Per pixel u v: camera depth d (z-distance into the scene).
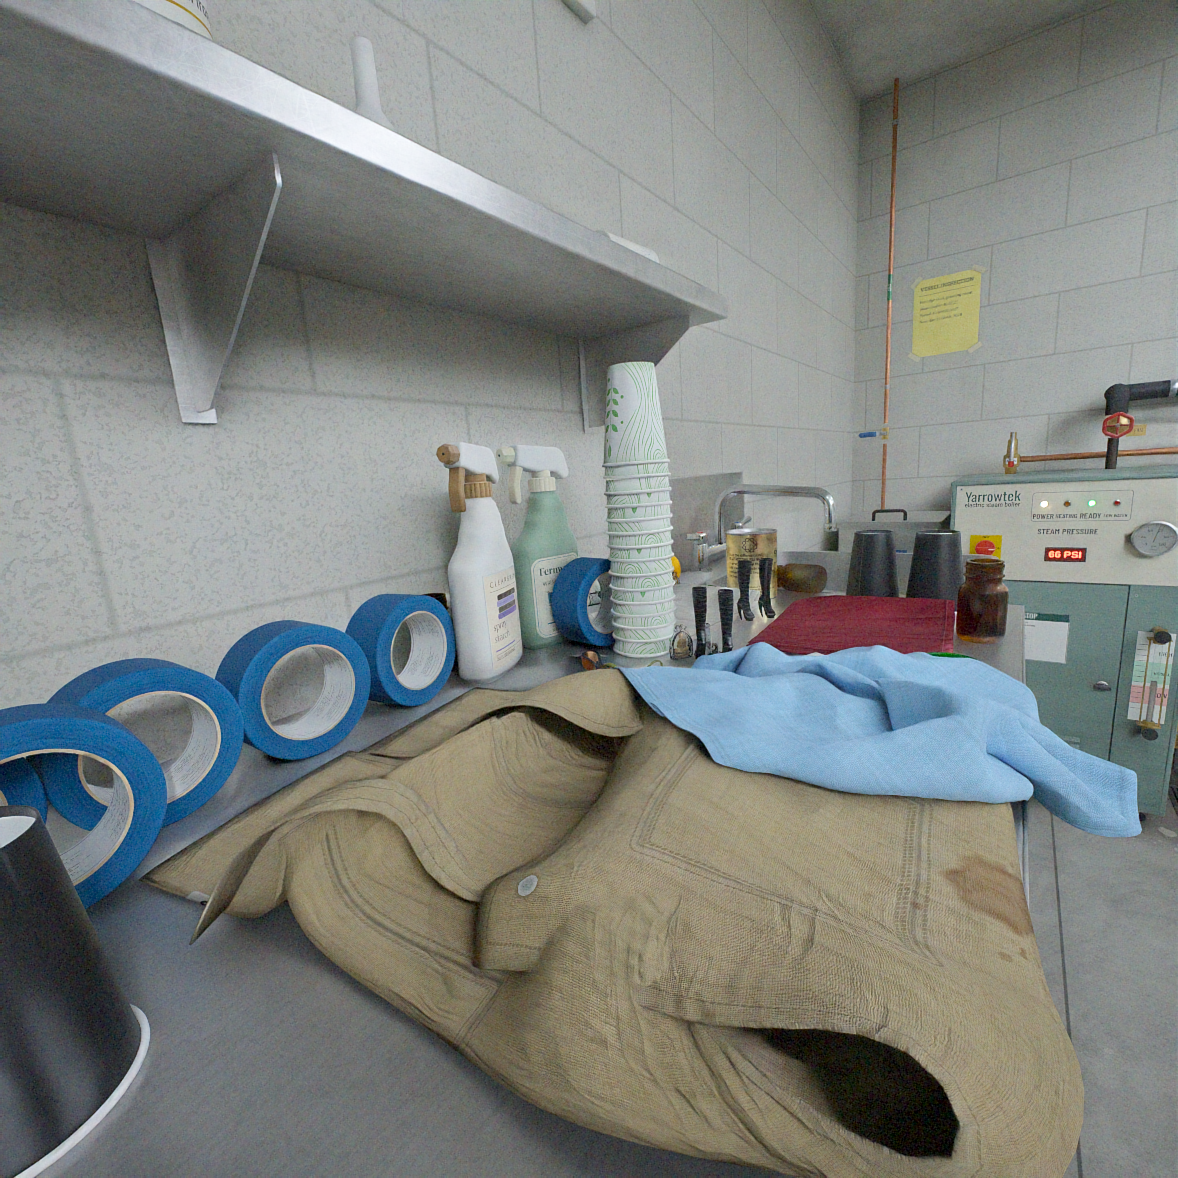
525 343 0.830
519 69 0.787
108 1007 0.221
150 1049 0.235
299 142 0.356
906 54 1.972
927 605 0.742
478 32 0.727
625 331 0.881
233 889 0.303
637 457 0.639
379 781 0.292
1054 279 1.993
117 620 0.470
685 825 0.267
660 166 1.092
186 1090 0.218
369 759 0.462
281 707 0.581
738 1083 0.171
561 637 0.758
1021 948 0.226
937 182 2.126
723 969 0.195
